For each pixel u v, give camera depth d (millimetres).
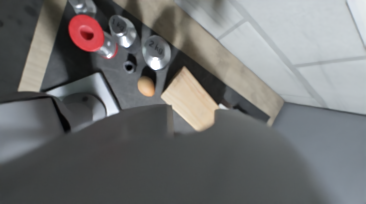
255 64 302
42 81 212
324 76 218
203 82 302
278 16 163
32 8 788
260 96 371
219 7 202
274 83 340
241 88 343
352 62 167
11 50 807
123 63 242
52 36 204
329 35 151
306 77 246
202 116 221
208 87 310
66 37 207
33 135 118
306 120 342
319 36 159
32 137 117
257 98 369
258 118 389
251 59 291
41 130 125
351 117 269
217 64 303
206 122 227
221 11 207
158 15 241
